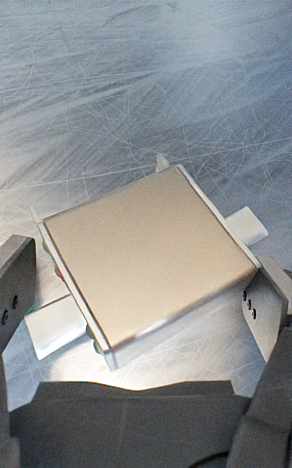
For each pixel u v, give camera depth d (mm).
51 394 52
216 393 55
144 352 107
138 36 227
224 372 108
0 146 159
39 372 100
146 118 185
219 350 113
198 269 107
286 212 159
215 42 233
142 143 175
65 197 148
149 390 54
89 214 115
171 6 252
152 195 124
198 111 193
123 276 102
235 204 159
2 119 169
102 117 181
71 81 194
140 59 214
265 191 166
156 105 192
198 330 118
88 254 105
